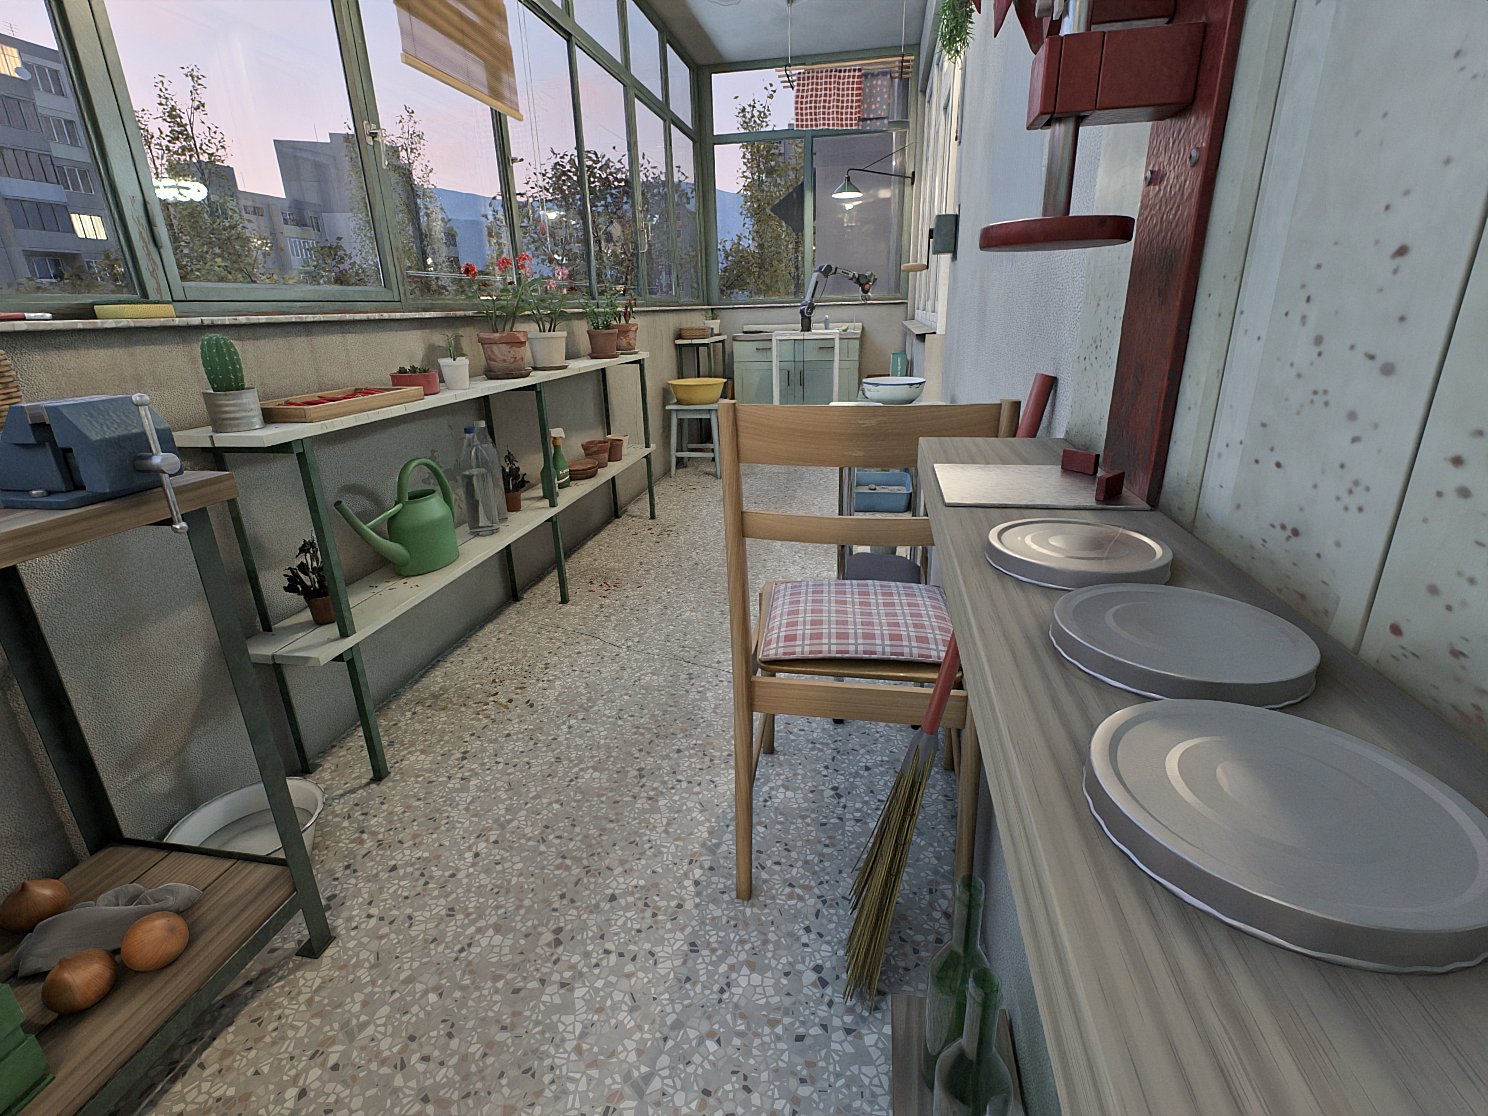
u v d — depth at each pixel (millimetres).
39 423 765
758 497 3815
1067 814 185
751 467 4530
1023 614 303
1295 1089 120
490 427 2331
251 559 1439
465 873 1307
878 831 1131
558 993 1071
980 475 531
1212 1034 129
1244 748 193
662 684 1944
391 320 1882
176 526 810
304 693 1635
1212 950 145
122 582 1229
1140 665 237
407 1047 999
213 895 1075
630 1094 930
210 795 1409
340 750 1691
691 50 4664
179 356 1315
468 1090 941
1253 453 339
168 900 1016
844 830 1385
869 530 960
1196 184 393
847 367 4931
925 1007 934
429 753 1669
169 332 1295
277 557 1548
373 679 1862
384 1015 1046
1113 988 138
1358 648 264
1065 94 409
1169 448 436
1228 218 372
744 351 5027
